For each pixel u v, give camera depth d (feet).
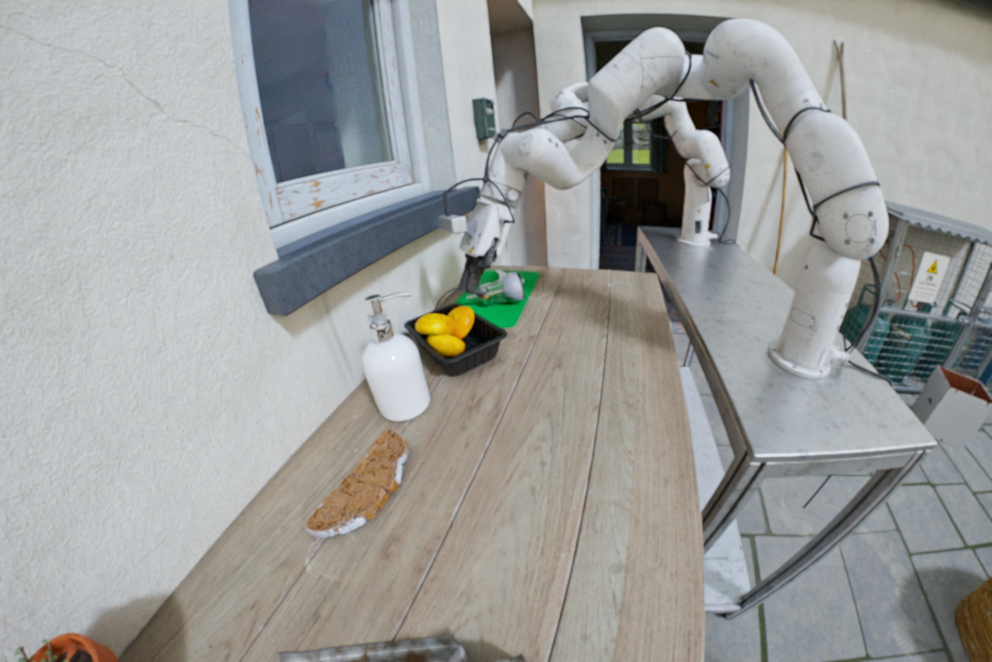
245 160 1.044
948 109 2.271
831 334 1.259
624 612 0.750
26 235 0.361
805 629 1.789
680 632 0.656
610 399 1.594
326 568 0.922
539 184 6.798
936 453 2.654
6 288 0.326
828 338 1.273
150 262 0.755
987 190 2.371
